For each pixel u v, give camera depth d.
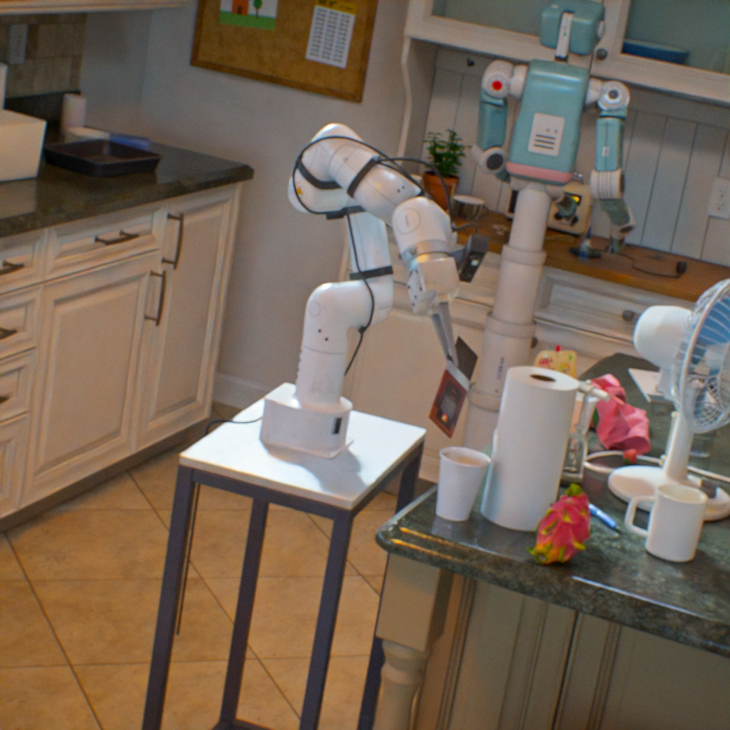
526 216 4.679
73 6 4.718
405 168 5.480
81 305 4.618
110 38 5.643
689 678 2.827
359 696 4.108
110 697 3.907
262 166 5.809
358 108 5.642
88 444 4.850
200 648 4.211
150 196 4.744
